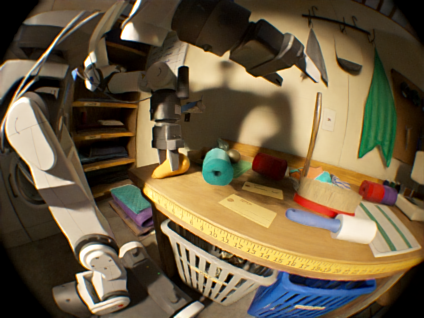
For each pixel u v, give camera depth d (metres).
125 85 0.314
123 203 0.950
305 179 0.306
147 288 0.369
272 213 0.260
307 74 0.146
